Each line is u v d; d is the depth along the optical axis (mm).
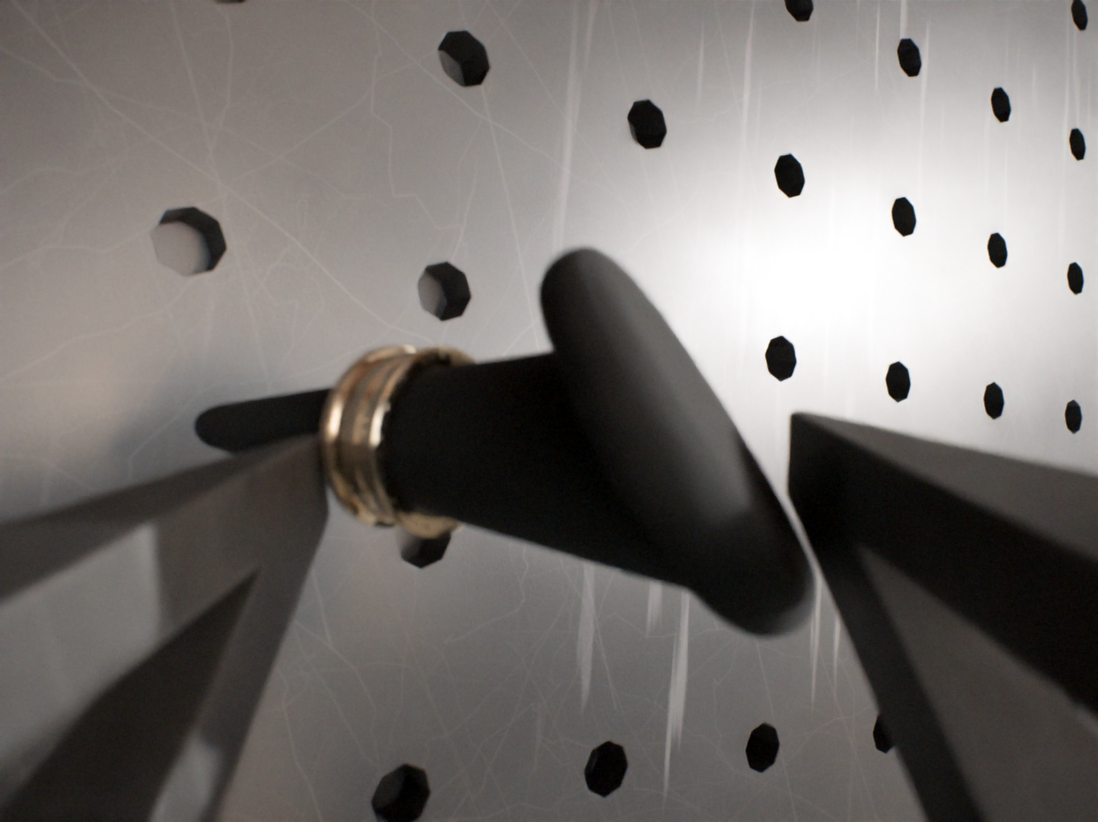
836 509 88
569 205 208
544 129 205
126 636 64
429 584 184
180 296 160
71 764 72
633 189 219
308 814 169
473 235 194
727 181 236
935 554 69
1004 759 68
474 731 189
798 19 262
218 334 164
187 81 163
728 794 227
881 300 269
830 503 89
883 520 77
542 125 205
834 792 248
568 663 202
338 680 173
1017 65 317
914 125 282
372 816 176
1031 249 316
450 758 185
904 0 282
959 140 295
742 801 229
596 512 80
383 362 101
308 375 172
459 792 186
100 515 70
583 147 211
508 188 199
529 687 196
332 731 172
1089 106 343
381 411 95
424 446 93
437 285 202
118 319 155
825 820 246
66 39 152
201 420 121
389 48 185
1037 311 317
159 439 157
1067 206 331
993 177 305
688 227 228
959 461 73
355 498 100
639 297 89
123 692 76
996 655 75
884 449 79
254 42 170
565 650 202
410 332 185
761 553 70
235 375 165
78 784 70
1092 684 51
